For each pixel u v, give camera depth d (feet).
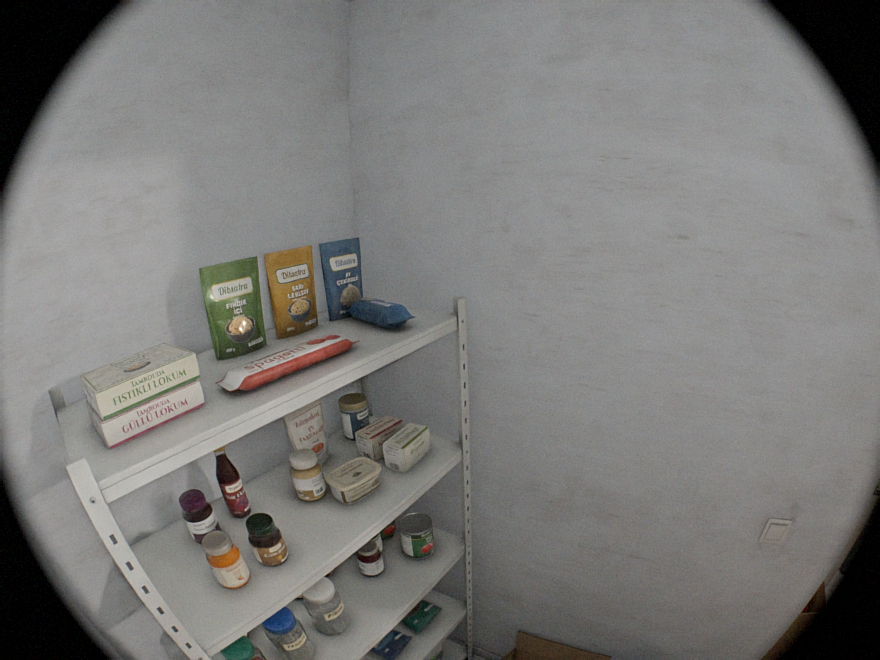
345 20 3.322
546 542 3.792
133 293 2.279
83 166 1.738
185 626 1.630
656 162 2.428
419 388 4.123
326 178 3.624
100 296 2.053
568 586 3.791
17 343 1.494
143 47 1.799
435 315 3.382
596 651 3.826
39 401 1.657
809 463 2.187
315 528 2.680
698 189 2.319
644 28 2.101
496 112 2.942
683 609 3.070
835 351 1.948
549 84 2.649
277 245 3.305
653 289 2.699
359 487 2.977
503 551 4.138
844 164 1.565
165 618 1.343
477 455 3.959
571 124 2.670
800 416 2.204
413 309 3.609
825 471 2.094
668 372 2.779
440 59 3.030
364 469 3.111
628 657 3.586
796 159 1.812
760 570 2.533
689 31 1.922
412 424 3.668
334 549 2.484
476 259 3.411
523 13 2.527
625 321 2.876
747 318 2.344
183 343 2.678
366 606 3.234
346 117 3.669
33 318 1.600
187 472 2.741
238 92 2.644
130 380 1.526
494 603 4.486
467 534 4.004
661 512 3.041
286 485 3.164
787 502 2.337
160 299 2.474
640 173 2.517
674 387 2.776
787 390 2.246
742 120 1.966
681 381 2.735
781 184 1.944
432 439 3.860
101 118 1.742
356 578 3.583
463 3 2.736
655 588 3.215
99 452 1.378
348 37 3.422
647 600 3.292
